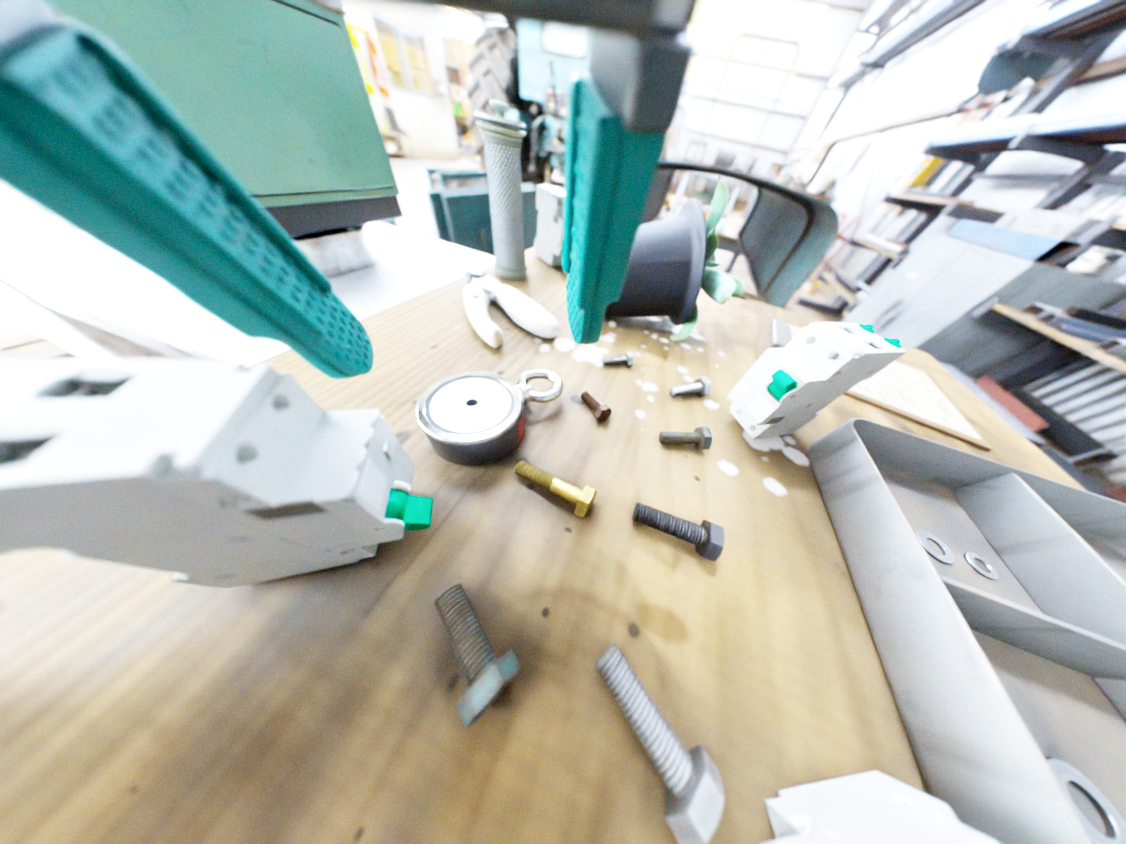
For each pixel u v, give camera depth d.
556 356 0.237
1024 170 1.992
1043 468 0.243
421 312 0.250
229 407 0.058
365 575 0.109
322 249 0.316
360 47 4.663
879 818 0.073
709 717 0.097
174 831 0.067
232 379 0.062
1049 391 1.458
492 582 0.114
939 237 1.778
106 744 0.074
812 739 0.097
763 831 0.082
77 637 0.086
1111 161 1.455
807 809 0.079
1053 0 1.813
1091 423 1.285
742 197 10.495
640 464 0.170
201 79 0.204
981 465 0.174
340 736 0.081
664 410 0.211
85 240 0.305
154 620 0.091
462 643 0.090
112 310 0.237
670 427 0.199
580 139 0.066
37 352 0.769
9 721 0.074
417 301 0.263
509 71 3.116
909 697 0.103
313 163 0.279
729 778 0.088
